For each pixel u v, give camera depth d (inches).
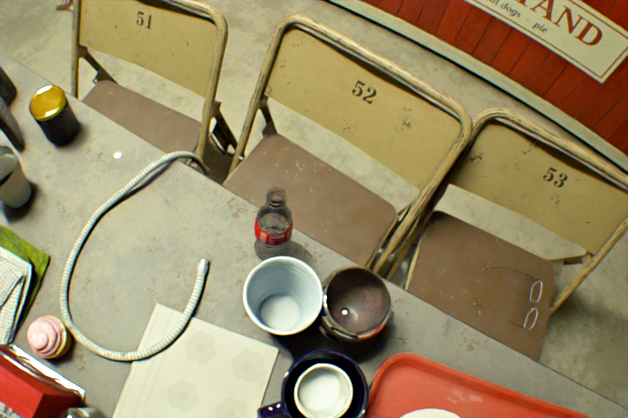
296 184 40.10
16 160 21.99
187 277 24.11
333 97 34.87
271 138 41.94
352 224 39.09
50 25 69.01
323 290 20.28
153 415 20.31
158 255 24.41
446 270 38.32
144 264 24.05
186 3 31.14
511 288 38.36
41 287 22.35
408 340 24.22
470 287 37.88
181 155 27.49
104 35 36.17
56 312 21.90
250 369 22.22
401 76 30.49
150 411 20.38
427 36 73.29
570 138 73.21
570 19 55.73
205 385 21.49
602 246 33.89
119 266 23.75
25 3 71.17
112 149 27.01
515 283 38.64
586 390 23.87
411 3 69.82
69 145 26.69
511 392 22.59
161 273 23.98
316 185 40.33
